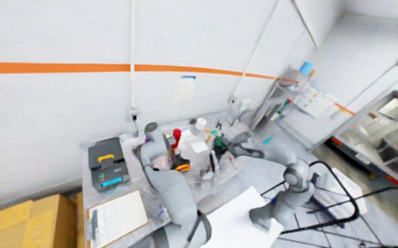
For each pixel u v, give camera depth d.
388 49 1.849
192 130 1.404
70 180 1.072
